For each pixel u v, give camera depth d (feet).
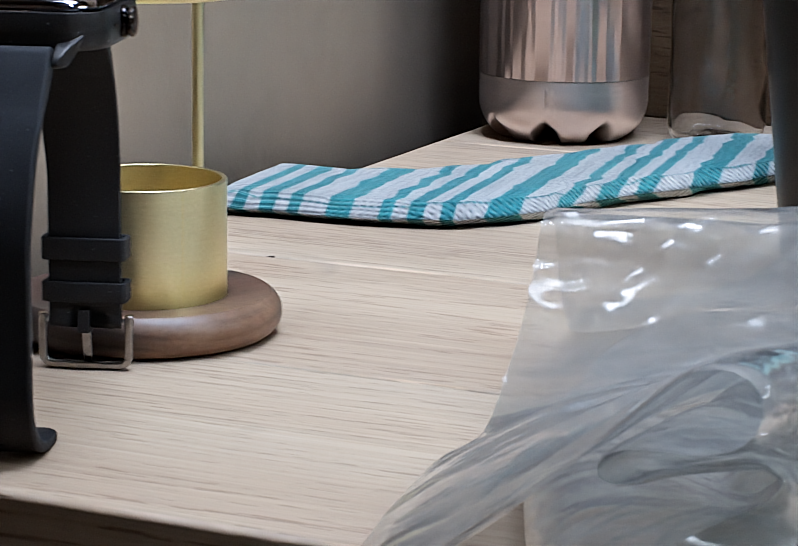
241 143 2.729
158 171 2.054
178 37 2.566
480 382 1.866
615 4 3.029
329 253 2.360
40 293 1.994
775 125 2.182
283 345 1.978
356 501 1.556
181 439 1.695
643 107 3.112
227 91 2.684
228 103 2.689
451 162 2.927
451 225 2.501
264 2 2.748
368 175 2.661
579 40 3.024
